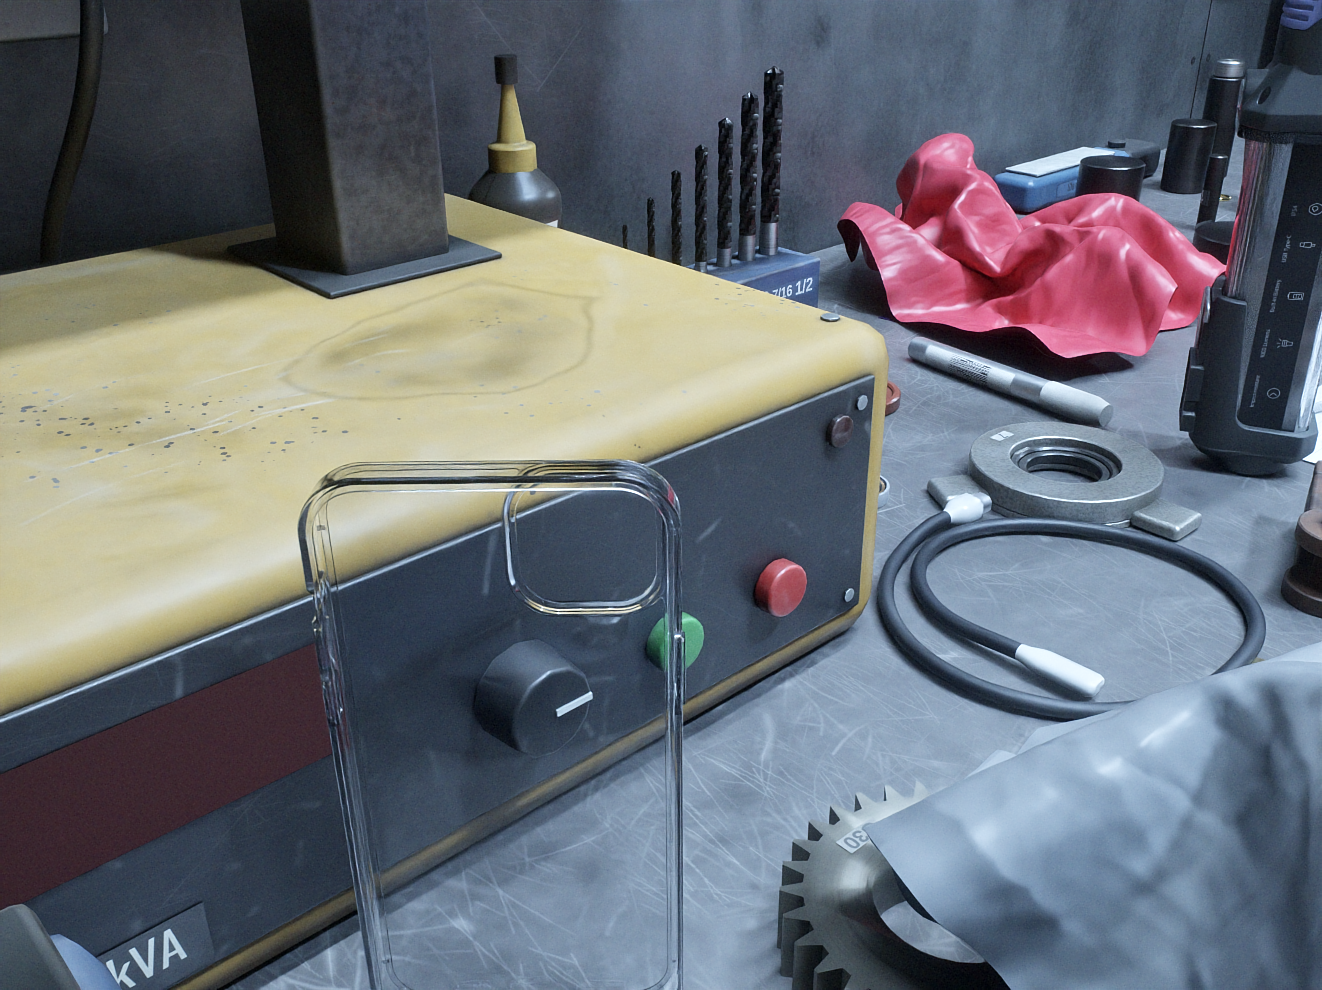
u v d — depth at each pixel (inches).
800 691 18.34
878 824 12.52
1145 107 49.63
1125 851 11.37
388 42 18.56
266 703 12.27
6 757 10.69
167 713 11.57
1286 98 20.94
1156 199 43.89
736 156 35.47
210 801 12.21
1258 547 21.97
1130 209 33.84
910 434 26.43
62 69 23.17
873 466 18.20
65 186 19.57
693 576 16.08
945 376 29.33
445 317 17.89
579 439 14.41
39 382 15.81
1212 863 11.22
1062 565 21.50
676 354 16.44
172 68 24.46
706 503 15.77
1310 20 20.46
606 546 14.80
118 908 11.94
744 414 15.90
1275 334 23.03
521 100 30.05
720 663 17.10
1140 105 49.33
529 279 19.46
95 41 17.77
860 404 17.19
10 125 22.91
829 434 16.90
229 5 24.78
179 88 24.67
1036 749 11.97
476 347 16.77
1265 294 22.74
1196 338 24.71
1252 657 18.62
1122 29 46.64
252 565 11.98
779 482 16.64
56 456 13.83
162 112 24.60
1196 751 11.35
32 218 23.67
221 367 16.21
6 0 20.33
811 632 18.53
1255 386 23.62
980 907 11.52
